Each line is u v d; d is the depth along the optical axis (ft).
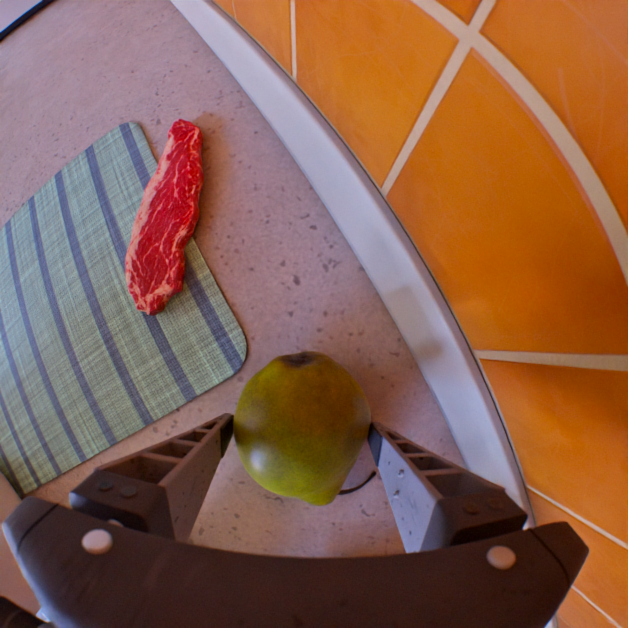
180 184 0.529
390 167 0.400
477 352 0.446
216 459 0.352
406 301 0.514
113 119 0.581
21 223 0.551
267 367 0.401
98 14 0.624
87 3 0.635
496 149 0.211
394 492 0.291
